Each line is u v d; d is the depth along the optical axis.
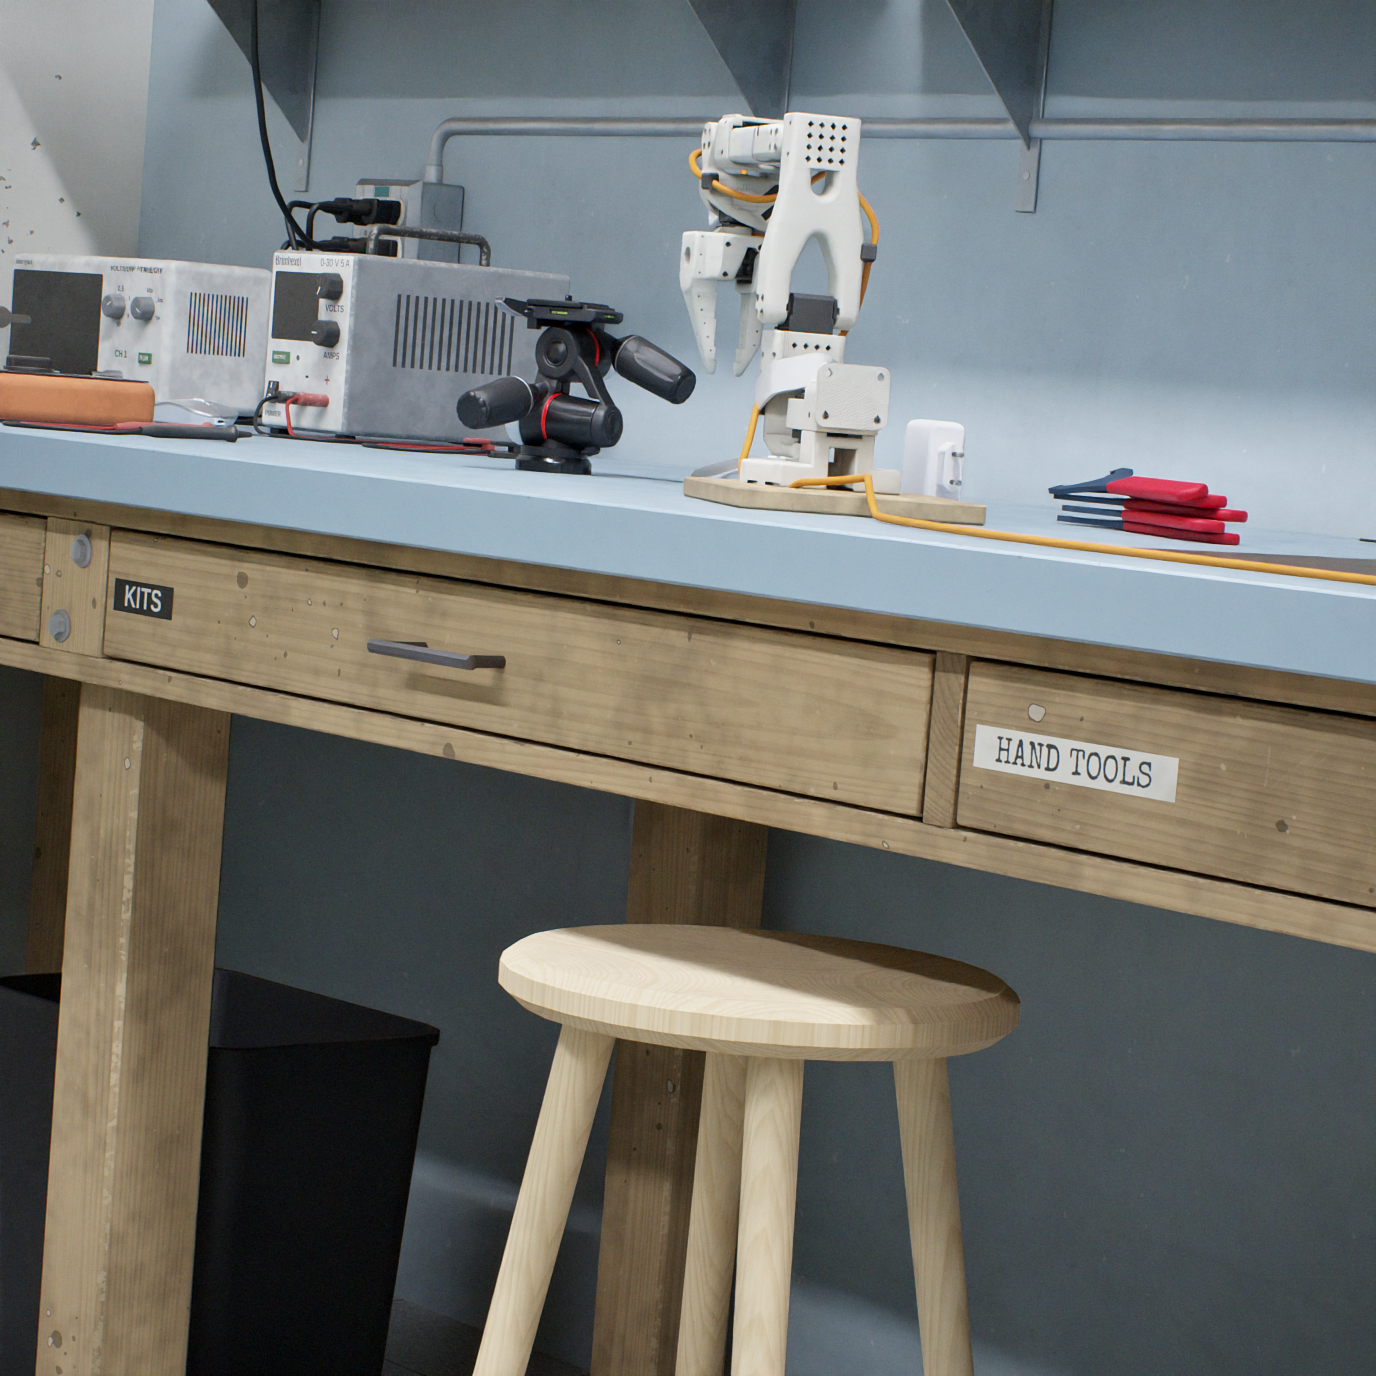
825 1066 3.393
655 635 2.399
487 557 2.528
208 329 3.857
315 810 3.980
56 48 4.144
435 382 3.455
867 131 3.347
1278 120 2.998
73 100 4.165
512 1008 3.730
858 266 2.613
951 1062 3.274
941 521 2.489
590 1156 3.639
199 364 3.855
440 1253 3.815
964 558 2.123
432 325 3.445
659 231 3.569
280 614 2.707
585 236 3.651
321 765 3.972
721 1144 2.527
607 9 3.628
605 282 3.628
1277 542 2.674
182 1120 2.984
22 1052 3.258
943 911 3.282
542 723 2.484
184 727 2.943
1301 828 2.005
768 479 2.543
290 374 3.454
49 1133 3.235
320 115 3.979
